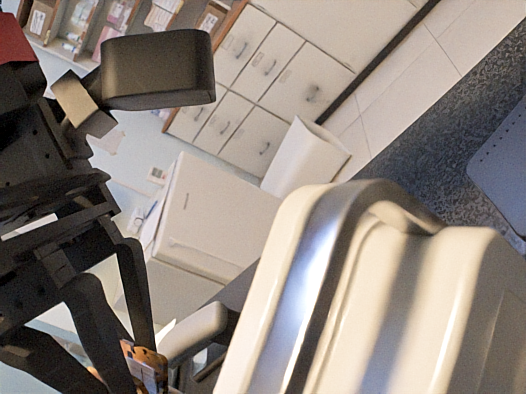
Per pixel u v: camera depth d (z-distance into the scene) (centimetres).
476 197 20.1
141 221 186.5
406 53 202.7
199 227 153.9
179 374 46.3
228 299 43.0
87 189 22.8
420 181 24.7
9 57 14.6
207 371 38.7
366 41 206.8
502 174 16.5
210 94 16.5
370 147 199.5
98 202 23.4
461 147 22.5
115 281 184.1
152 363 17.9
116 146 232.7
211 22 228.2
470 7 165.8
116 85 14.7
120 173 223.2
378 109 206.6
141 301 20.6
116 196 212.6
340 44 209.4
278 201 191.0
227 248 155.8
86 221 19.0
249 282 40.3
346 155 207.5
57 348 15.2
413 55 196.0
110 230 21.0
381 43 206.9
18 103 14.8
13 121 15.7
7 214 14.5
